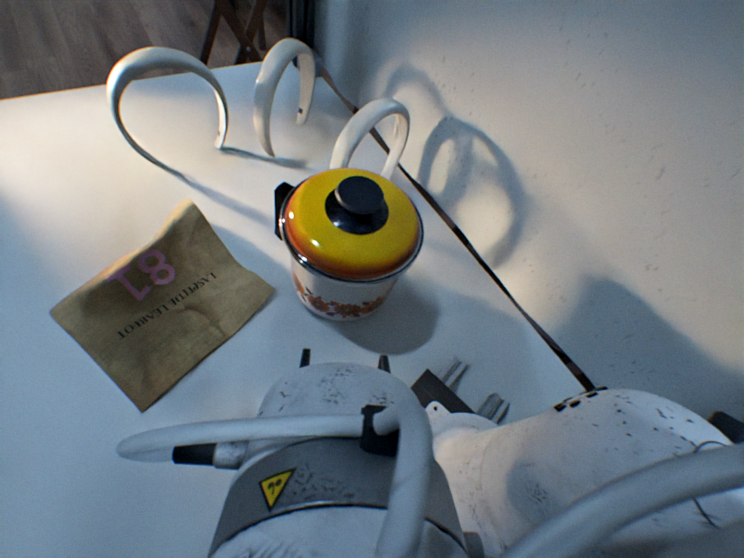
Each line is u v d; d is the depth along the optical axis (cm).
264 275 47.5
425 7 46.3
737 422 14.2
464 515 22.9
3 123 52.5
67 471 33.5
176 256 43.0
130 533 32.0
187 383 39.1
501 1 37.9
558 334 49.1
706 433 12.9
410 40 50.9
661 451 12.6
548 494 15.0
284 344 43.2
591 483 13.5
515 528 17.8
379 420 9.5
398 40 53.2
